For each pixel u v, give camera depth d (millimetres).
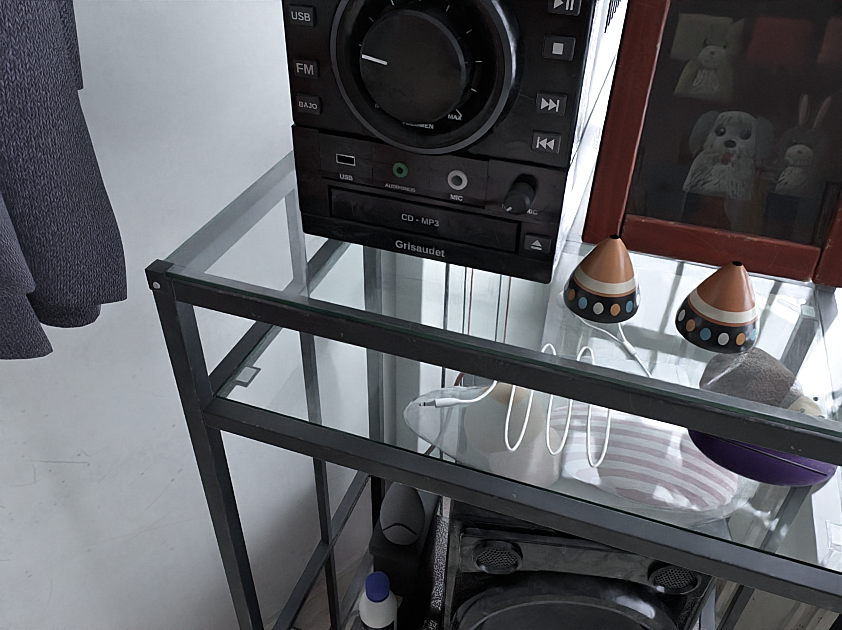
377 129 451
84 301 576
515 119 429
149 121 699
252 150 795
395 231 507
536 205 457
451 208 484
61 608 925
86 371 784
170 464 936
